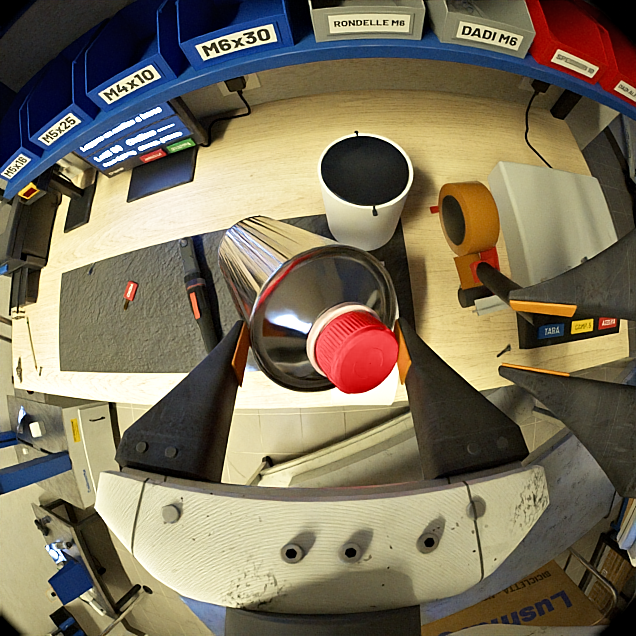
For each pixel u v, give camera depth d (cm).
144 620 136.2
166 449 8.3
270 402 46.2
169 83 23.6
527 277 36.0
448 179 45.0
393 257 45.1
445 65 38.3
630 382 33.7
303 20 22.1
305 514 6.4
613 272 6.1
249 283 15.5
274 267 13.9
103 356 51.6
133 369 50.2
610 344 37.4
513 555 34.7
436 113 46.2
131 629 133.3
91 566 105.0
